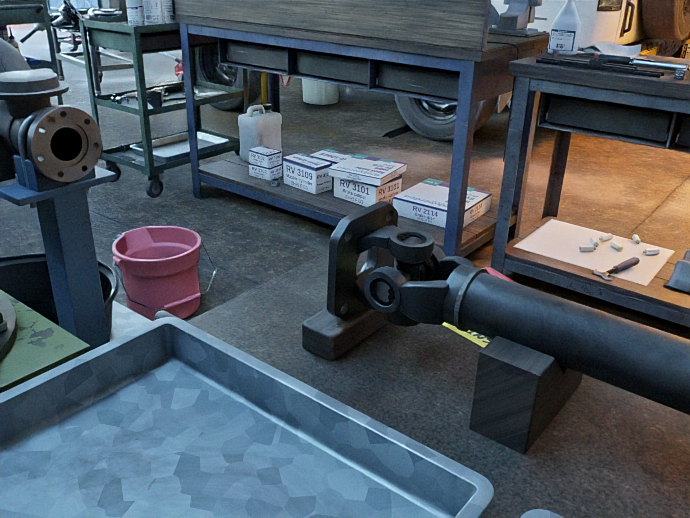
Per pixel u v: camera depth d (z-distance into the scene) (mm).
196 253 2275
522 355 498
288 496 461
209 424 528
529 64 2189
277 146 3501
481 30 2152
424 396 572
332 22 2512
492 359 497
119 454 495
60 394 529
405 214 2804
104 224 3076
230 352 556
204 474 478
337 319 629
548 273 2407
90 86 3370
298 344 642
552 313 504
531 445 514
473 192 2873
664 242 3024
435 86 2433
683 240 3050
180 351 599
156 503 453
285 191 3069
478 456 506
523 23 2595
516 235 2981
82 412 538
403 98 4540
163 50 3191
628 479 487
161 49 3219
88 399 550
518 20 2553
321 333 611
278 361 615
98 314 1159
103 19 3338
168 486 467
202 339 574
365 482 475
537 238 2631
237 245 2894
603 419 549
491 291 533
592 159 4208
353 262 606
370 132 4700
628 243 2605
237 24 2824
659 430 538
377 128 4808
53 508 447
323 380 590
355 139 4522
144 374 587
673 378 451
